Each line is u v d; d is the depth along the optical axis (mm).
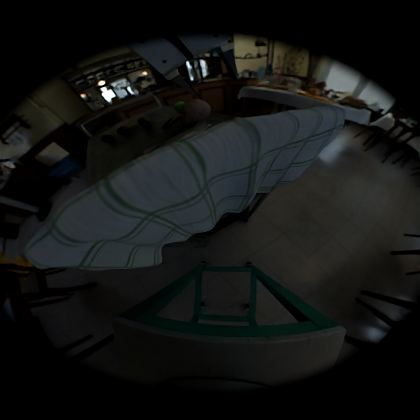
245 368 71
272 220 972
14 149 838
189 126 291
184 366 80
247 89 1060
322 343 72
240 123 65
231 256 898
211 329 133
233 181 116
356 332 382
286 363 66
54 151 1399
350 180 1014
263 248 889
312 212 945
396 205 780
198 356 90
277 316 637
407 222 669
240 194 144
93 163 288
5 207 1104
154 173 60
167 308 766
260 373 62
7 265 361
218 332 125
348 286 621
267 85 942
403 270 499
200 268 678
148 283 875
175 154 60
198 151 61
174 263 929
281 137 80
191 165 64
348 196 945
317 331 91
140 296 828
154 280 882
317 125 85
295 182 1096
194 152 61
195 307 599
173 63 76
